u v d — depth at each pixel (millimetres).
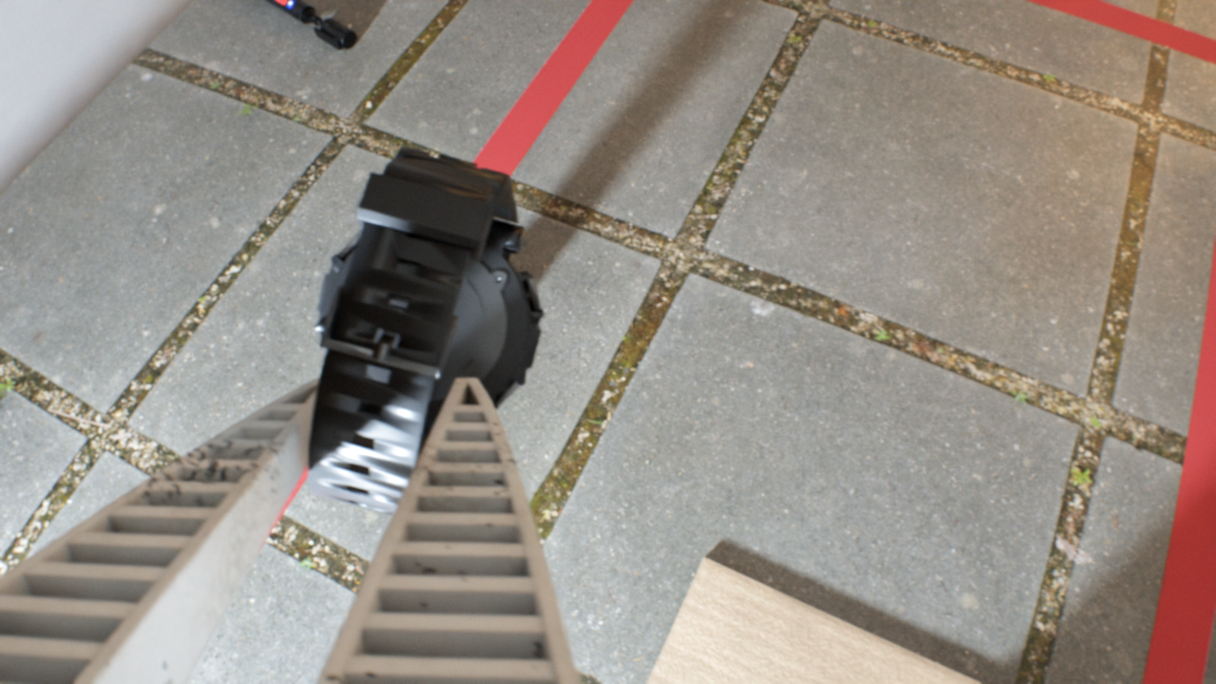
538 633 102
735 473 424
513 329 198
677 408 442
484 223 152
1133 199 498
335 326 148
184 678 112
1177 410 429
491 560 118
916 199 503
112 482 434
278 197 525
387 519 419
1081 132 526
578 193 515
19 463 441
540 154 532
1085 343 451
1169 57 558
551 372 456
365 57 584
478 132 544
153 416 452
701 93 553
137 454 442
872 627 384
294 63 585
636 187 516
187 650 113
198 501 135
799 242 491
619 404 445
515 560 117
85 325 484
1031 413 432
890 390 442
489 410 164
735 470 424
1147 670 366
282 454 149
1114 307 461
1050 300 465
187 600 114
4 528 423
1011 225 491
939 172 513
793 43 573
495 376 200
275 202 523
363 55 586
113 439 447
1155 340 450
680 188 514
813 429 433
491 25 594
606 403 445
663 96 553
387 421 151
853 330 461
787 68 561
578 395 448
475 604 111
